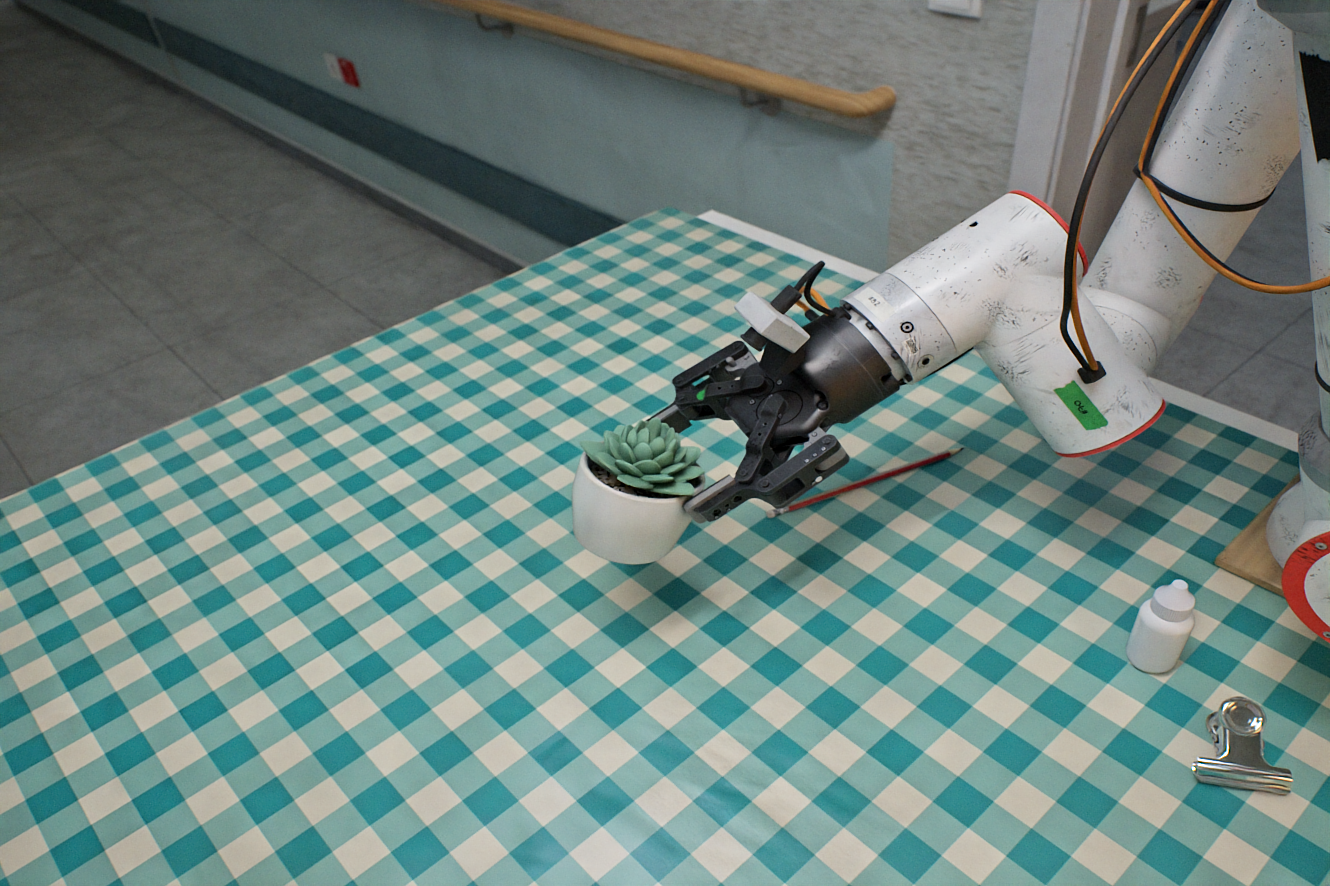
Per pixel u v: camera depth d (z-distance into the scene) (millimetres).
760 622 746
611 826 624
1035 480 847
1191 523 794
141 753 693
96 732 710
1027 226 630
